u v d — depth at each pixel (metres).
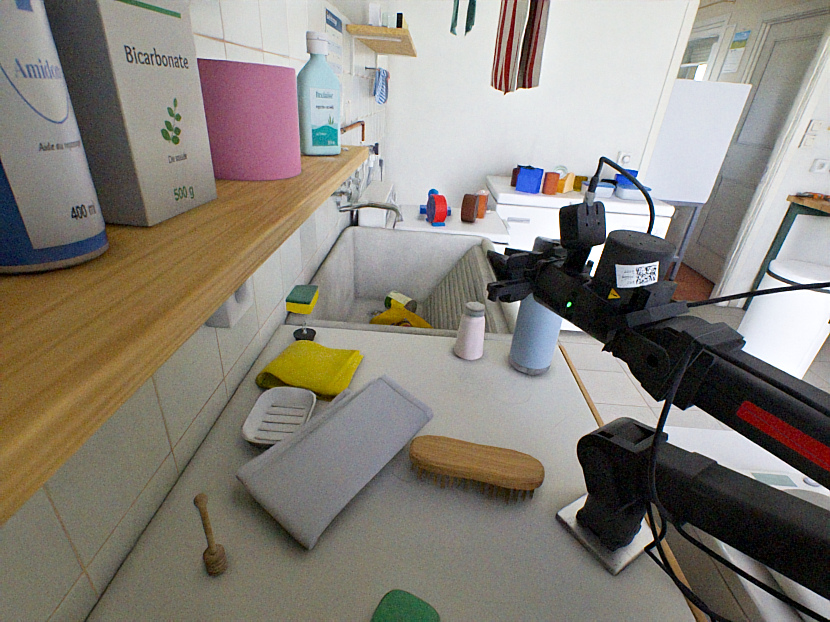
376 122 2.329
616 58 2.640
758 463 0.671
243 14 0.636
